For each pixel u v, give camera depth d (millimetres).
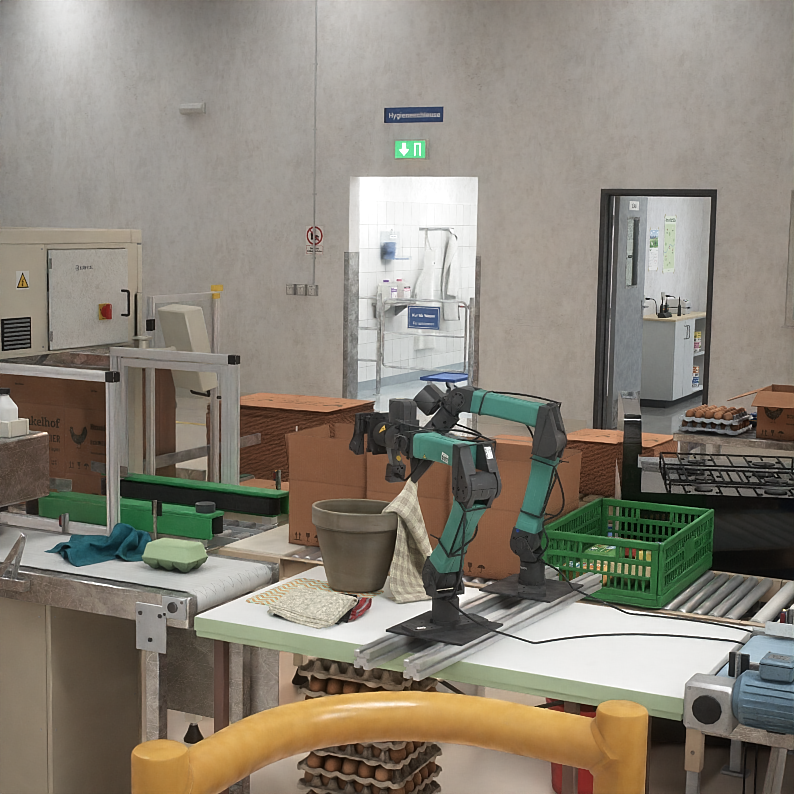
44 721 3848
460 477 3106
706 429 7001
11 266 5371
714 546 4920
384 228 15475
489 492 3118
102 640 4008
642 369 14318
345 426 5261
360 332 15159
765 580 4632
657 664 3169
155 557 3799
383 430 3414
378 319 14847
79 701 3937
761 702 2831
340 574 3707
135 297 6053
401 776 3592
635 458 4918
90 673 3971
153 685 3625
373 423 3447
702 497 4905
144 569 3816
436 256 16678
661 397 14259
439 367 16957
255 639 3413
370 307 15319
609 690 3017
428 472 4709
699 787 4297
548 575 3821
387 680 3547
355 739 2307
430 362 16737
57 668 3844
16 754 3907
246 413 8639
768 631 3310
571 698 3061
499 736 2276
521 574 3623
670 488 4978
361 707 2307
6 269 5348
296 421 8491
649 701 2980
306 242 13665
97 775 4031
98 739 4024
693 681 2913
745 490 4991
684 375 14535
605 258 12391
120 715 4106
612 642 3329
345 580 3707
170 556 3780
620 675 3088
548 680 3079
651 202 14592
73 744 3927
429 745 3704
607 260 12422
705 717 2893
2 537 4163
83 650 3936
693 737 4262
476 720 2295
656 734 5024
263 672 3988
